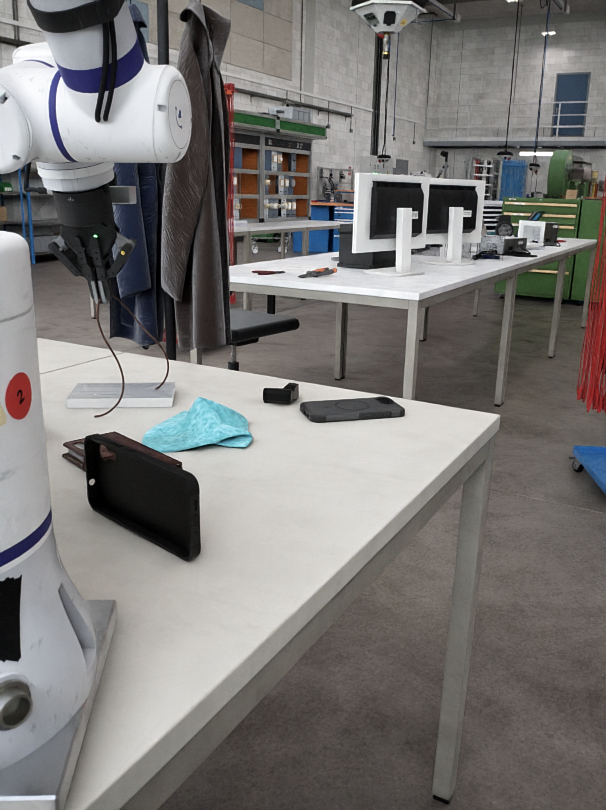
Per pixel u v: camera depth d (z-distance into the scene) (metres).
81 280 8.502
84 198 0.937
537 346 5.358
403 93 21.727
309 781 1.356
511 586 2.058
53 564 0.442
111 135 0.742
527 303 7.491
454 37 23.738
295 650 0.606
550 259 4.356
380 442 0.982
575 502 2.634
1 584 0.392
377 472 0.877
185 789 1.329
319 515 0.757
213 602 0.593
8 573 0.396
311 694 1.597
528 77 22.917
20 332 0.385
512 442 3.262
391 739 1.467
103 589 0.608
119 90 0.710
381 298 2.527
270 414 1.093
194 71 1.891
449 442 0.988
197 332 2.040
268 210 7.506
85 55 0.671
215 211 2.005
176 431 0.983
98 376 1.288
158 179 2.064
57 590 0.441
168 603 0.590
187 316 2.097
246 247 6.298
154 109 0.722
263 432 1.012
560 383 4.312
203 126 1.917
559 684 1.642
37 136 0.753
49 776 0.388
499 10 21.999
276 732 1.480
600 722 1.521
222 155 1.985
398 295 2.488
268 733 1.477
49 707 0.412
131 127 0.733
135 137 0.739
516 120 23.422
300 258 3.592
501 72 23.284
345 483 0.842
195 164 1.945
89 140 0.751
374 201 2.816
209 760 1.401
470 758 1.419
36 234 10.843
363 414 1.074
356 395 1.205
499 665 1.708
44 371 1.314
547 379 4.398
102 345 5.052
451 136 24.591
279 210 7.743
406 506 0.788
